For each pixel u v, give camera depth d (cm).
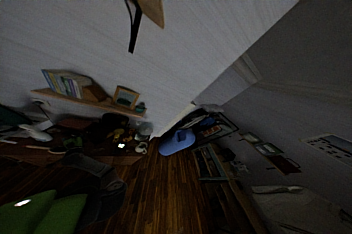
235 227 107.2
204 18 36.6
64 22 33.6
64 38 37.2
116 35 38.1
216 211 121.8
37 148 52.1
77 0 30.0
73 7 31.1
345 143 84.1
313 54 77.9
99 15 33.1
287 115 127.3
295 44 78.6
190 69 53.9
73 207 24.0
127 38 39.3
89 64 46.1
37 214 14.4
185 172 160.7
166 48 43.8
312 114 108.9
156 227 90.3
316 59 80.4
